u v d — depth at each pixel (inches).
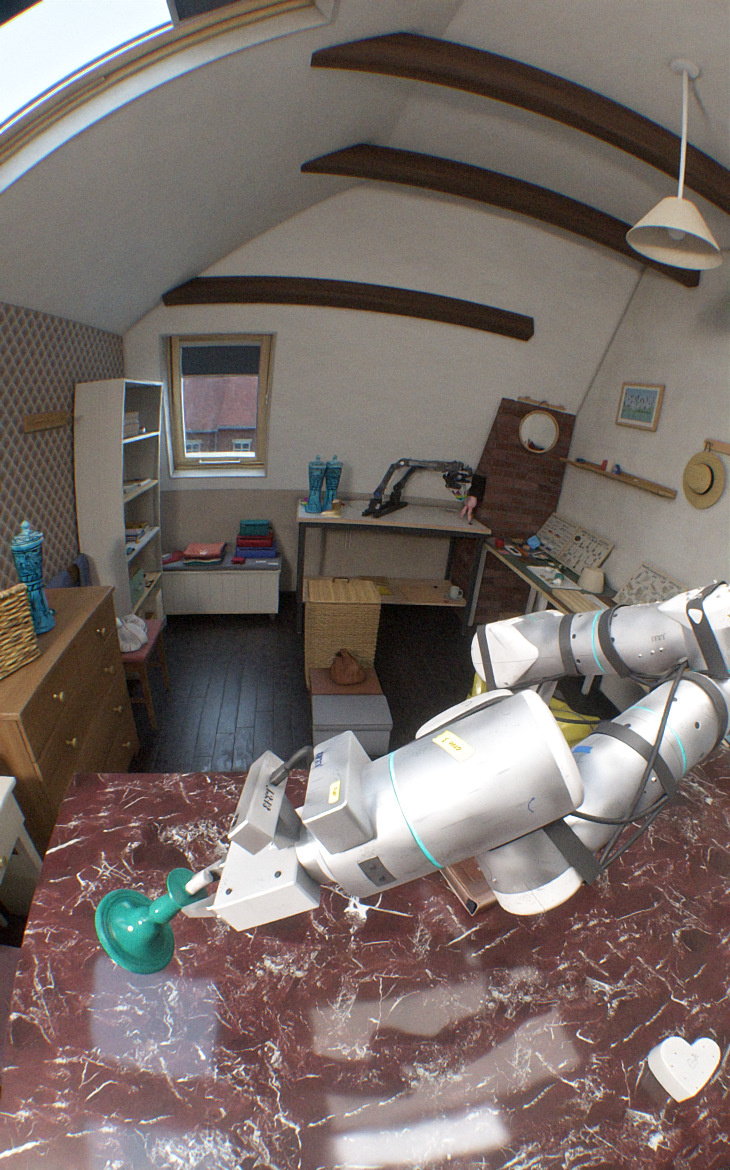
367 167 51.22
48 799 45.59
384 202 71.79
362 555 158.09
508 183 57.26
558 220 63.78
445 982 27.07
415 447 135.63
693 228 27.78
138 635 84.22
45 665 46.88
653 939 30.91
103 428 74.10
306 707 107.88
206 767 85.74
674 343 87.41
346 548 155.30
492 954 29.28
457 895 33.26
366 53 19.66
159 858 30.91
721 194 35.94
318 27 13.67
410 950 28.85
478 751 12.64
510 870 16.39
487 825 12.47
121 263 49.98
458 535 135.33
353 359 107.75
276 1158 15.45
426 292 94.35
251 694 108.69
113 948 14.46
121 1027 19.39
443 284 92.91
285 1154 15.79
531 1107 19.87
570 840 16.55
